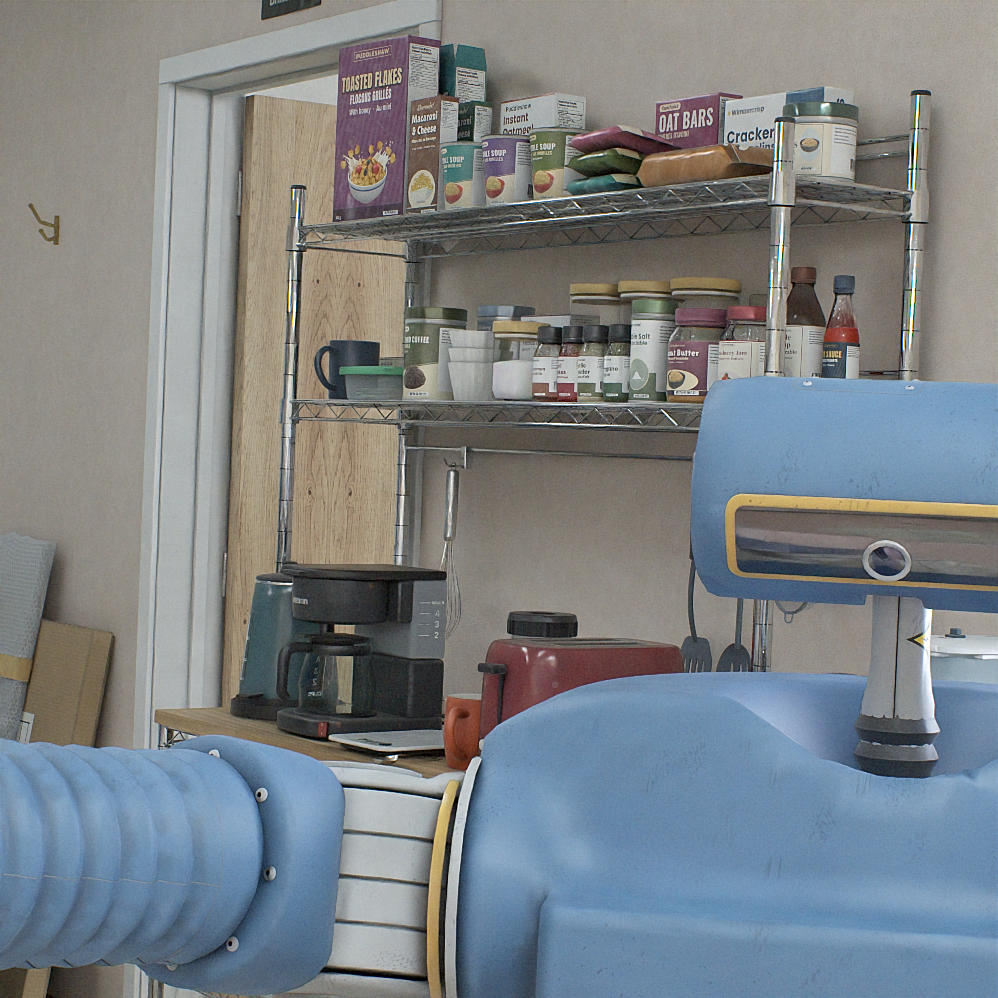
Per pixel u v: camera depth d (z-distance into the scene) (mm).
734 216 3286
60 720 4893
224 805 1123
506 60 3757
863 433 1149
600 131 3153
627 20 3498
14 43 5395
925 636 1214
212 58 4559
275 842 1138
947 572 1140
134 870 1063
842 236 3104
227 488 4820
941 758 1275
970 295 2911
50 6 5233
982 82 2904
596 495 3533
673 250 3396
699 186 2935
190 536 4769
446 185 3476
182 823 1090
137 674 4764
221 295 4788
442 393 3493
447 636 3857
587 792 1218
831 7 3132
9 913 1007
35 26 5299
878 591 1166
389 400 3538
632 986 1132
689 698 1214
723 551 1170
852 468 1144
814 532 1148
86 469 5020
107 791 1065
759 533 1156
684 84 3384
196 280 4754
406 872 1212
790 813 1176
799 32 3183
